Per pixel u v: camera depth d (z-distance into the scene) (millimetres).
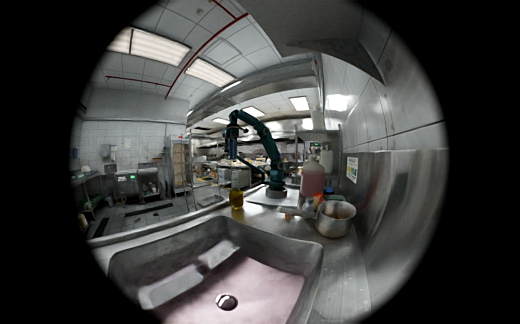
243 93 2584
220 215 456
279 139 6032
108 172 744
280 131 5633
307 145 5414
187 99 2813
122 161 1180
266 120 6276
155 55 573
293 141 5718
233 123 526
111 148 825
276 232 342
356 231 225
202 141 9389
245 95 2708
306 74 1639
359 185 310
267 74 1875
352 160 426
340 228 238
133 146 1487
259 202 609
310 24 89
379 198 146
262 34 852
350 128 478
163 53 644
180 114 2777
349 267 107
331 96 875
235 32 770
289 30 130
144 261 99
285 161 5452
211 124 6479
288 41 178
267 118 5889
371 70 88
